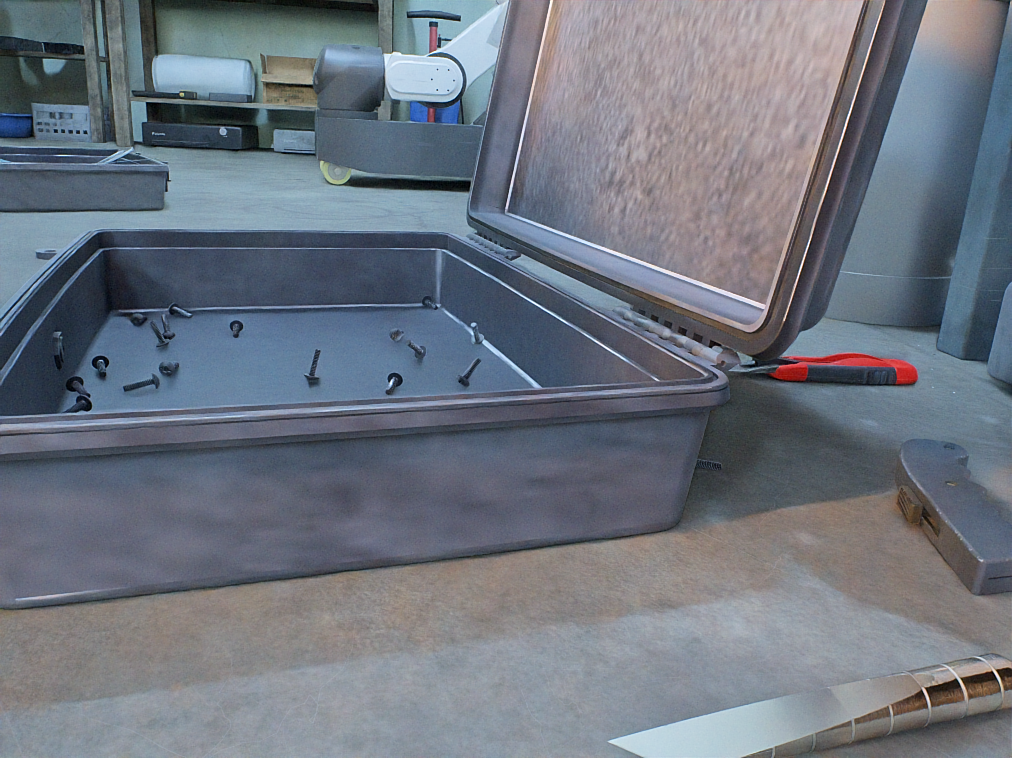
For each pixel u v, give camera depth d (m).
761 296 0.445
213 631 0.312
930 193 0.855
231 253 0.757
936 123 0.835
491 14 2.231
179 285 0.749
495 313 0.677
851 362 0.670
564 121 0.716
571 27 0.726
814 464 0.503
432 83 2.204
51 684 0.279
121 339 0.653
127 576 0.322
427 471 0.346
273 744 0.258
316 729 0.265
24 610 0.318
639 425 0.373
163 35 3.838
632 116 0.603
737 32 0.495
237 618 0.321
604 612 0.338
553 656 0.308
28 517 0.302
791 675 0.305
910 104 0.832
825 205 0.362
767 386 0.653
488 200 0.816
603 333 0.499
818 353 0.762
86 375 0.564
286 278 0.779
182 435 0.301
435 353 0.663
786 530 0.417
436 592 0.346
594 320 0.510
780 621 0.338
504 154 0.807
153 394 0.535
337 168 2.170
